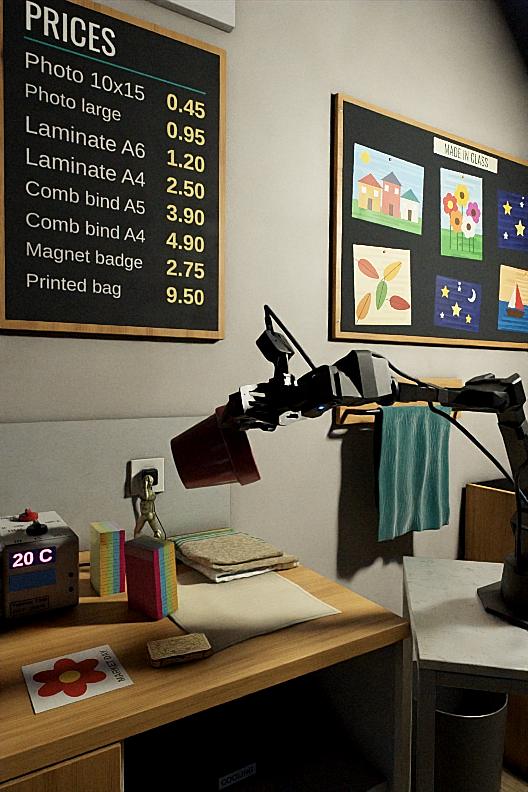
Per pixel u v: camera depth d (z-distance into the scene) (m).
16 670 0.733
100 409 1.256
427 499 1.727
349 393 0.733
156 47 1.276
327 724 1.053
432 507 1.727
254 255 1.462
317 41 1.550
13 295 1.130
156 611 0.882
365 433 1.696
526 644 0.842
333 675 1.036
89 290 1.212
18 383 1.161
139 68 1.256
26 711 0.644
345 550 1.667
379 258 1.673
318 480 1.603
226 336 1.424
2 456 1.135
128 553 0.916
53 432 1.187
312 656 0.783
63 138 1.173
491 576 1.128
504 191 1.992
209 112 1.354
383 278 1.685
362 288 1.640
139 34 1.253
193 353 1.376
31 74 1.135
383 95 1.690
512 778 1.744
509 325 2.033
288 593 0.996
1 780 0.568
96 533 0.997
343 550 1.663
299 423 1.559
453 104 1.863
